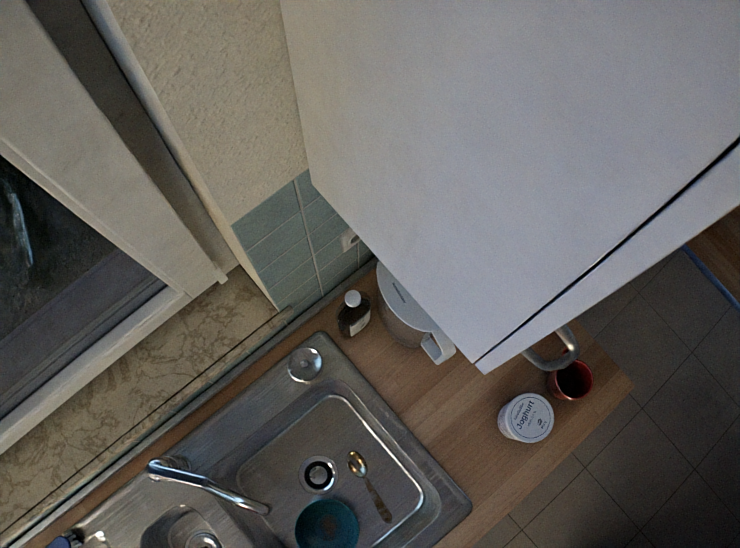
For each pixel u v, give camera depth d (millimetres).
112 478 1149
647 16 182
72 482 1014
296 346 1247
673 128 207
